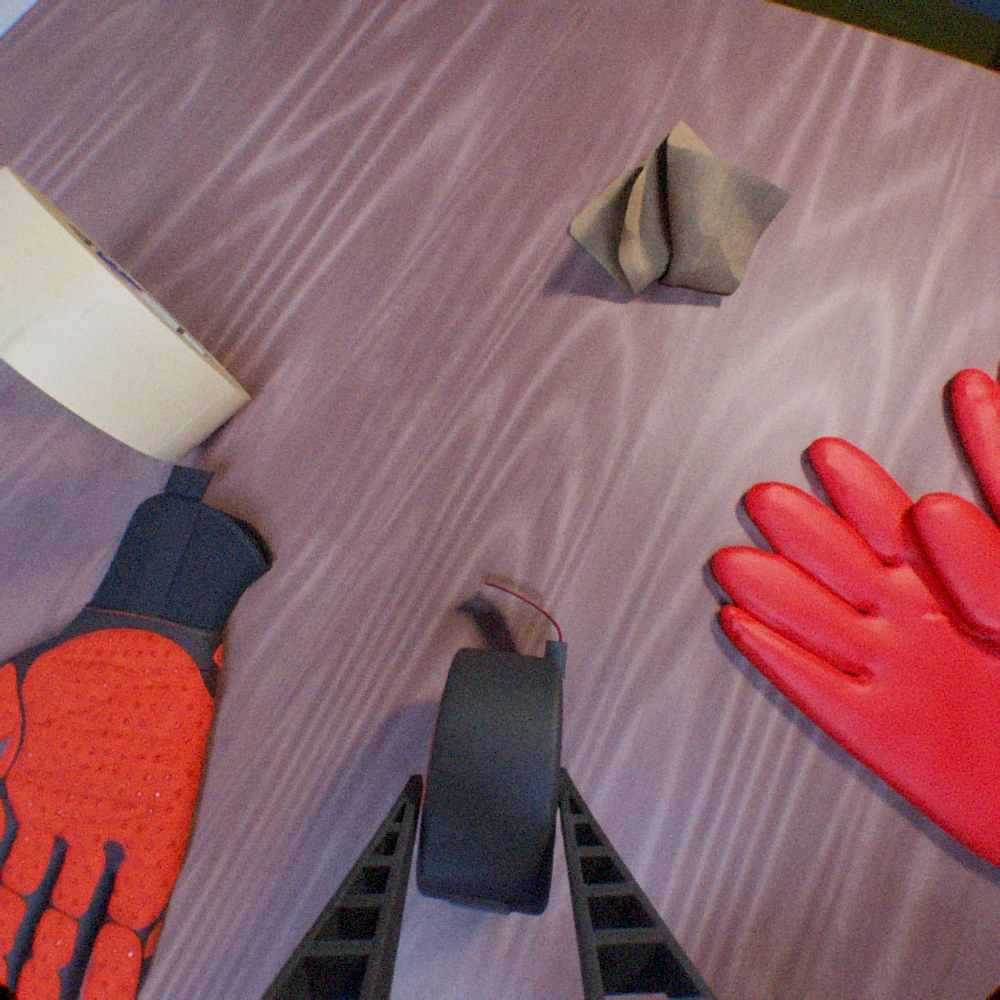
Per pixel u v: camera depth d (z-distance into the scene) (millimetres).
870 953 215
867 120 342
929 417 281
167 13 402
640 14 379
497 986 217
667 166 279
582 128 350
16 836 229
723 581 254
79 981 217
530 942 221
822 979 213
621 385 294
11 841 227
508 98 360
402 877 146
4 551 281
